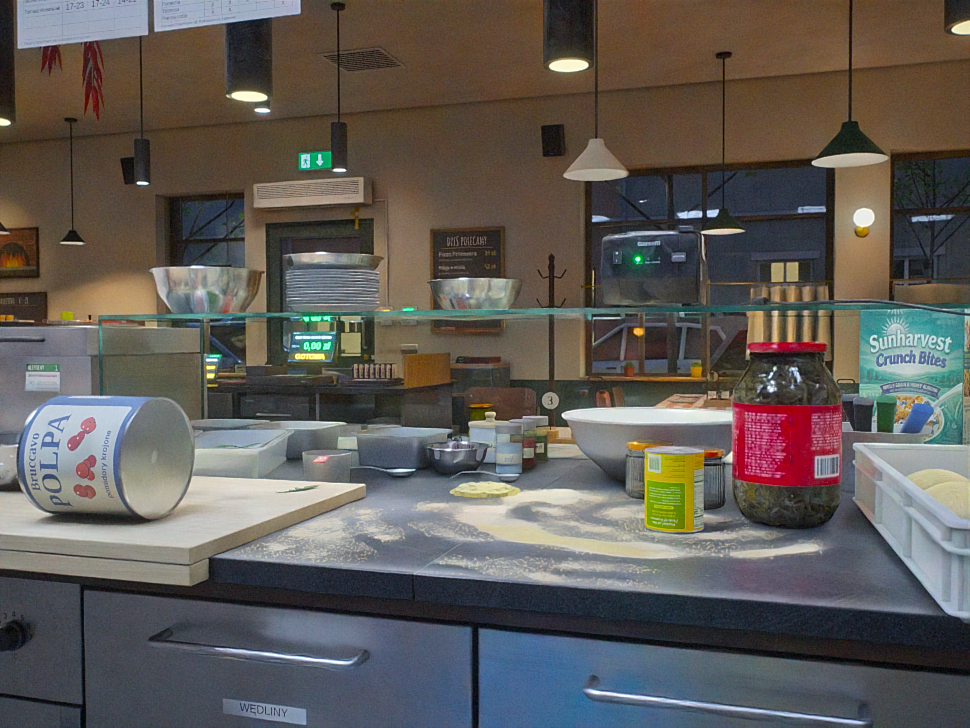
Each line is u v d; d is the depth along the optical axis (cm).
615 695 89.3
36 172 839.0
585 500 139.9
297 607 105.0
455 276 717.0
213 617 108.1
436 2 498.4
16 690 117.4
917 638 82.0
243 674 107.0
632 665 93.0
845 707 86.9
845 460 145.2
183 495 121.5
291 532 117.3
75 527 111.5
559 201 691.0
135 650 111.6
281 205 741.8
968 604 78.6
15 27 535.6
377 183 736.0
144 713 111.5
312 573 100.5
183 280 183.1
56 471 111.6
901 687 85.3
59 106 717.3
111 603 112.5
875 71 621.5
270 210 766.4
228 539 107.6
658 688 92.3
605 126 678.6
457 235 715.5
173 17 164.2
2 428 190.9
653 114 667.7
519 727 96.9
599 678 94.1
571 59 172.9
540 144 694.1
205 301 185.3
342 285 176.0
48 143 833.9
